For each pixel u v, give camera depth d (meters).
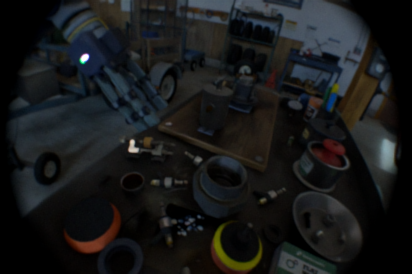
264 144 0.507
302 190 0.404
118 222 0.266
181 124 0.529
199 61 4.676
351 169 0.502
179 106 0.667
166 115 0.597
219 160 0.333
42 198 1.104
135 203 0.317
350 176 0.473
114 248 0.232
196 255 0.260
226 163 0.338
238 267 0.226
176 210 0.320
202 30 4.613
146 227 0.284
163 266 0.240
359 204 0.386
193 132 0.503
